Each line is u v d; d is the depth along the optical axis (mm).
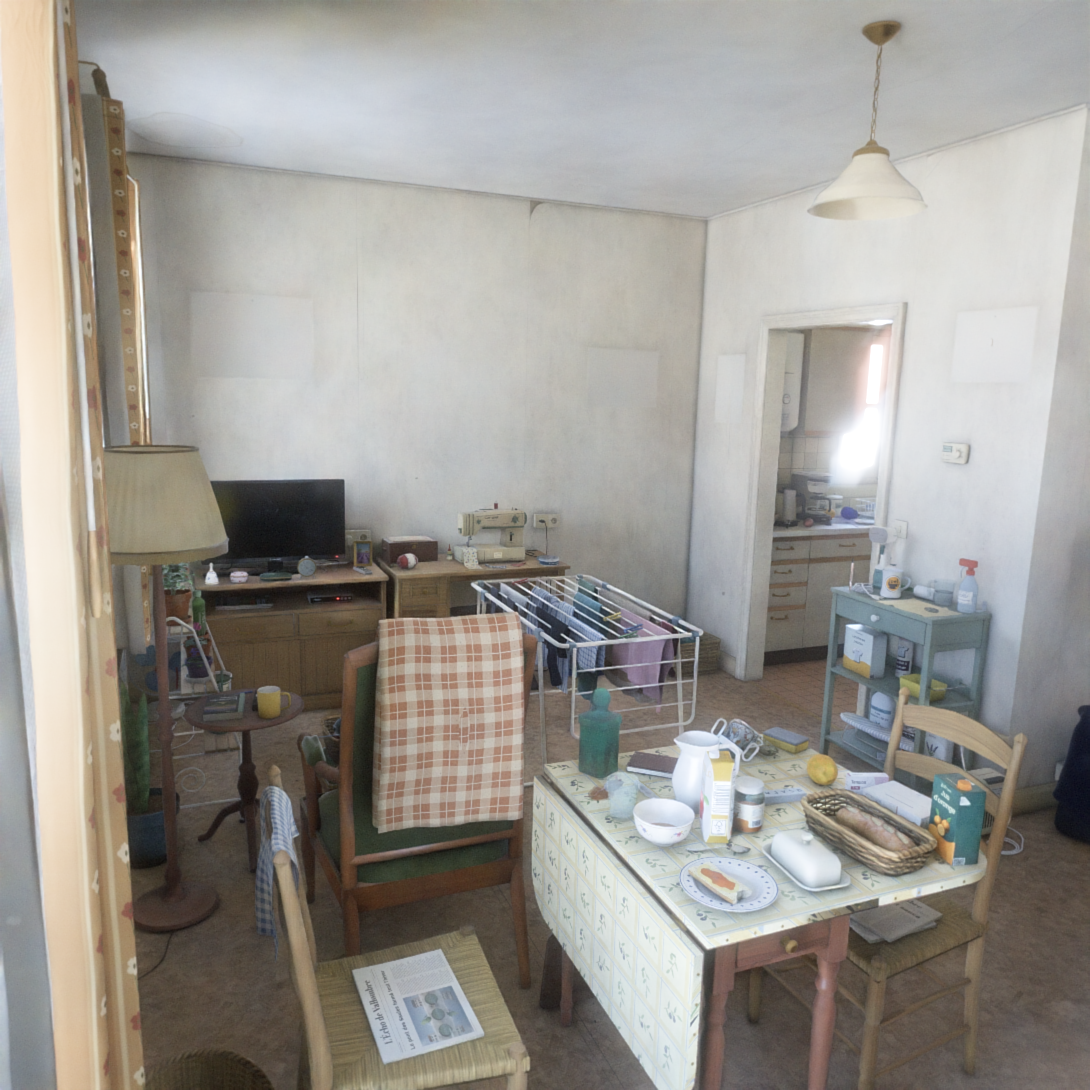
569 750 4292
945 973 2706
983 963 2759
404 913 2937
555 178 4621
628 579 5799
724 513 5531
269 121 3738
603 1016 2481
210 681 3475
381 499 5087
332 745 3288
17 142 978
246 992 2538
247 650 4522
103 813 1197
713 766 1923
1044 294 3429
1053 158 3370
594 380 5462
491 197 5026
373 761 2298
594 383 5466
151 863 3161
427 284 4975
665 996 1716
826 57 2861
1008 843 3508
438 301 5014
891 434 4170
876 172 2595
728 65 2954
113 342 2860
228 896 3006
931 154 3908
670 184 4685
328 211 4711
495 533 5389
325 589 5055
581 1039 2391
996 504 3673
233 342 4645
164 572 3284
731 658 5511
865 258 4309
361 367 4915
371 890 2456
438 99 3389
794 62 2911
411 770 2276
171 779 2838
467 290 5066
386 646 2225
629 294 5451
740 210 5241
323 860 2651
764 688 5263
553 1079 2250
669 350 5622
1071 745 3643
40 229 997
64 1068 1148
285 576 4527
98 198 2785
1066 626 3684
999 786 3516
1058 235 3365
